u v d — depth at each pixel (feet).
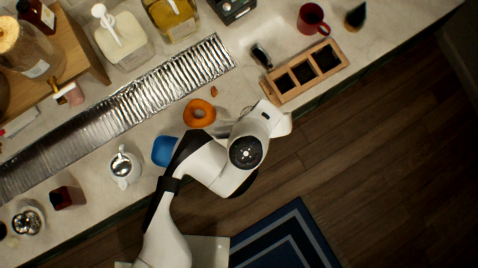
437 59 7.279
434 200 6.924
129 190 4.719
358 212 7.117
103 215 4.717
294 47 4.704
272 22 4.779
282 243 7.218
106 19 3.815
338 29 4.665
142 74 4.893
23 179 4.909
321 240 7.130
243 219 7.380
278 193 7.365
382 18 4.612
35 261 6.742
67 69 4.158
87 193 4.777
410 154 7.122
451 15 6.201
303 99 4.608
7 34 3.296
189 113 4.614
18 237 4.814
